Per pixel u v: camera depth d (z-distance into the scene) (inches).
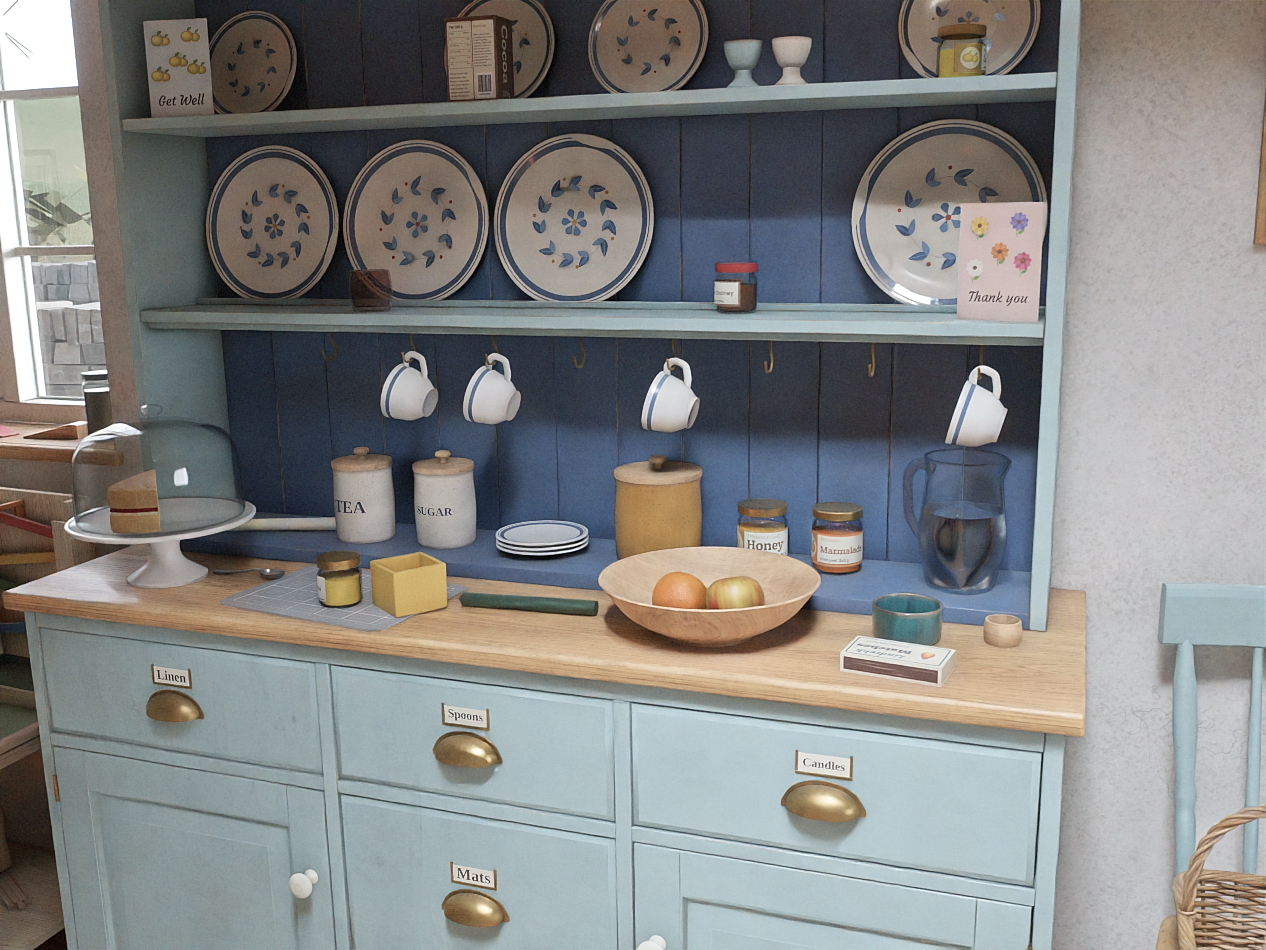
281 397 85.48
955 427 62.40
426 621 66.42
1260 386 65.06
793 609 60.28
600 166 73.98
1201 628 65.68
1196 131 63.67
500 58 69.37
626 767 61.77
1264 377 64.91
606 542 78.40
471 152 76.99
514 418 79.73
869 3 67.31
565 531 77.53
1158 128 64.24
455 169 77.01
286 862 71.00
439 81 76.75
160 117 75.13
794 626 64.71
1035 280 60.75
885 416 71.61
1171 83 63.62
